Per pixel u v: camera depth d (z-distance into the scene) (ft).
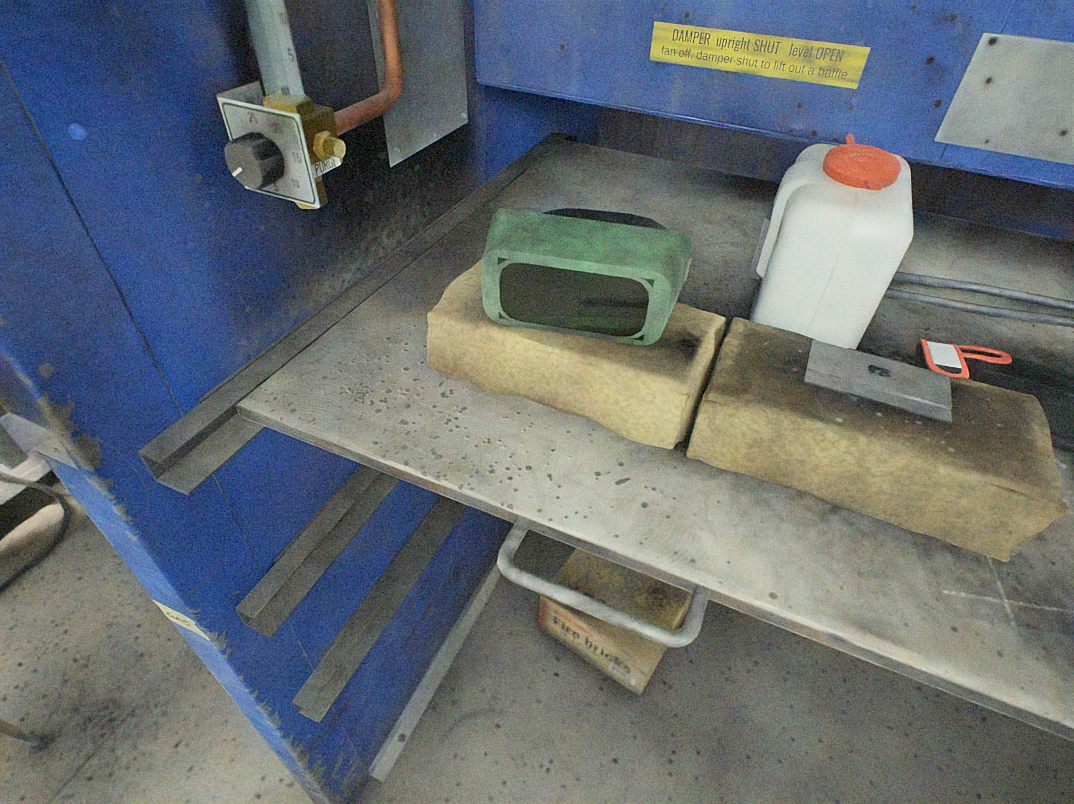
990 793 3.685
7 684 3.898
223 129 1.420
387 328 1.918
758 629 4.401
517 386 1.658
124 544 1.621
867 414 1.404
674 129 3.625
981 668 1.186
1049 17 1.594
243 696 2.276
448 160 2.347
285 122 1.290
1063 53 1.618
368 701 3.239
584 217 1.995
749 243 2.445
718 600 1.322
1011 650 1.217
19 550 4.610
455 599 4.073
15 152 1.051
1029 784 3.730
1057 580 1.340
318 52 1.606
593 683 4.065
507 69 2.248
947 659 1.197
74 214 1.167
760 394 1.441
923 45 1.731
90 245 1.212
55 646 4.090
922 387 1.466
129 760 3.613
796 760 3.773
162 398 1.474
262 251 1.638
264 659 2.207
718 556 1.349
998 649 1.217
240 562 1.922
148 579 1.752
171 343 1.466
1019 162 1.808
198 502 1.683
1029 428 1.394
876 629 1.237
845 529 1.419
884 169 1.456
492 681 4.046
